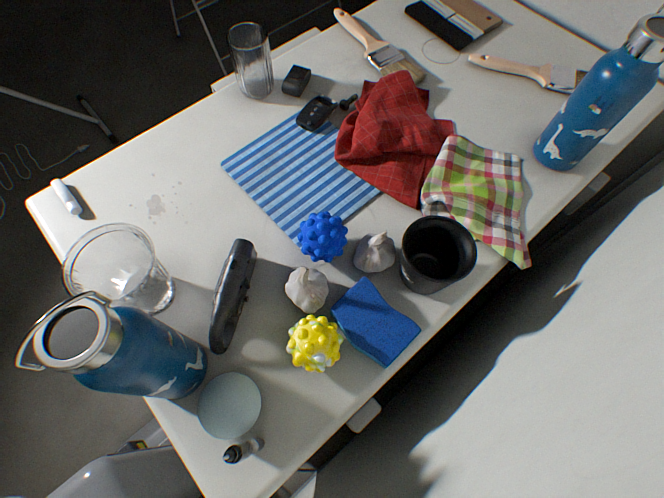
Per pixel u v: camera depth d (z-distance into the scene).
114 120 1.743
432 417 0.506
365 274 0.500
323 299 0.451
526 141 0.600
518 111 0.628
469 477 0.264
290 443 0.413
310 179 0.563
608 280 0.389
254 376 0.444
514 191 0.545
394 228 0.530
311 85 0.654
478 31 0.698
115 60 1.920
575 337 0.328
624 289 0.330
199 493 0.856
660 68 0.739
